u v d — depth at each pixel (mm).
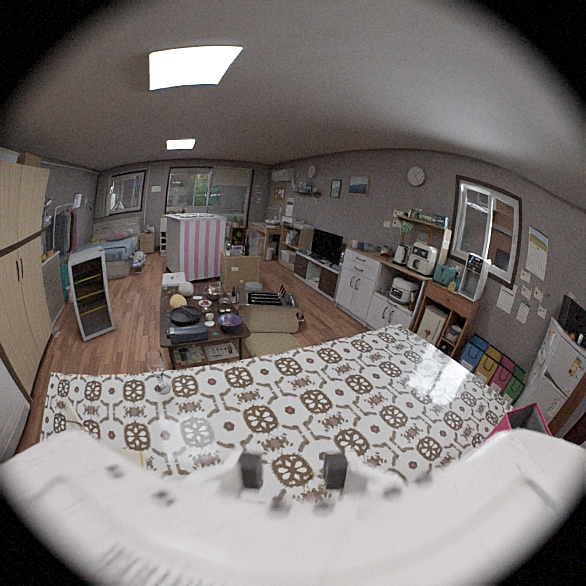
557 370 368
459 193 1736
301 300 3230
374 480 59
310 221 4295
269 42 456
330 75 903
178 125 1953
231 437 511
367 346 1025
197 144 3146
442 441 493
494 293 1545
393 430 572
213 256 3277
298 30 308
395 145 2195
